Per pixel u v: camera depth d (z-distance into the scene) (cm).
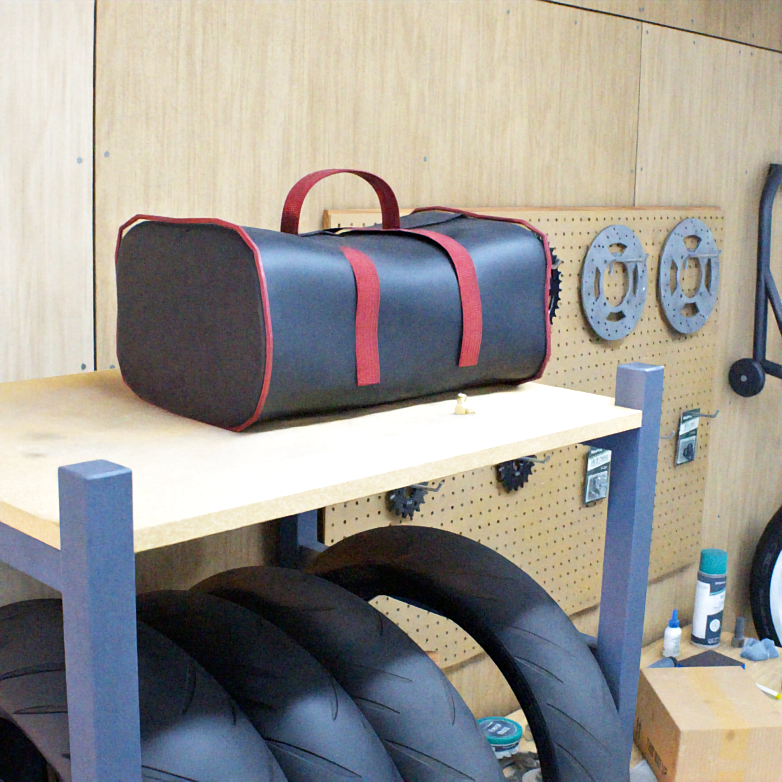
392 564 146.4
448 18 190.5
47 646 107.1
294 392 116.4
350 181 180.8
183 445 111.3
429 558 144.0
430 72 189.5
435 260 129.9
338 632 123.7
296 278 114.6
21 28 138.5
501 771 122.3
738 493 288.1
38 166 143.3
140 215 125.0
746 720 196.7
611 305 232.6
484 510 213.6
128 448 109.5
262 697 112.6
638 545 136.5
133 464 104.0
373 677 120.4
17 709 103.0
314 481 100.5
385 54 181.9
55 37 142.0
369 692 119.7
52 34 141.6
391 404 132.5
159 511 90.8
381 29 180.4
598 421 127.0
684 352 255.4
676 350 252.9
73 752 88.8
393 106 184.8
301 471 103.6
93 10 145.1
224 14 159.4
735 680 212.7
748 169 268.2
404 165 188.5
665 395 252.4
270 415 117.3
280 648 117.4
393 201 137.0
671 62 239.0
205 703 105.1
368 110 181.2
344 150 178.9
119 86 149.6
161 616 122.8
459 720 120.6
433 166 193.3
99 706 85.9
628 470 135.0
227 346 116.0
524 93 206.9
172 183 157.9
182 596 125.7
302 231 175.5
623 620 137.7
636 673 141.1
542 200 215.0
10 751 141.4
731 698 205.2
